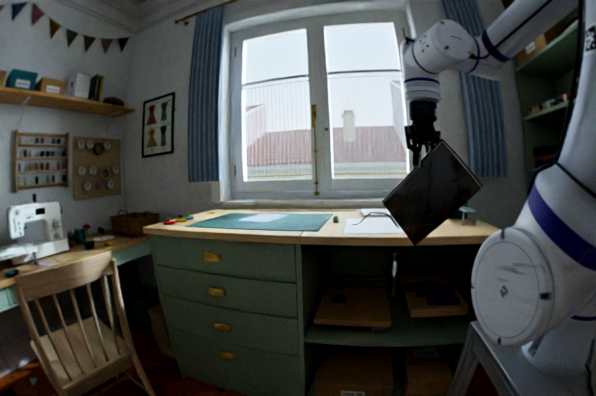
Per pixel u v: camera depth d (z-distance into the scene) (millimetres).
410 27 1328
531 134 1110
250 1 1517
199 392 1077
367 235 832
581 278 146
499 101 1126
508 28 314
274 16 1519
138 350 1355
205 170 1638
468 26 1100
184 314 1081
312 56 1572
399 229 890
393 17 1390
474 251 927
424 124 594
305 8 1429
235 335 1016
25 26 735
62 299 1266
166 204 1862
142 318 1614
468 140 1227
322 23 1522
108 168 1773
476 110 1169
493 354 350
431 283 1033
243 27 1637
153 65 1790
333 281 1502
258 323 976
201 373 1117
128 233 1514
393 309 1111
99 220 1702
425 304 875
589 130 127
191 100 1617
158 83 1787
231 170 1814
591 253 132
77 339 746
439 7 1195
